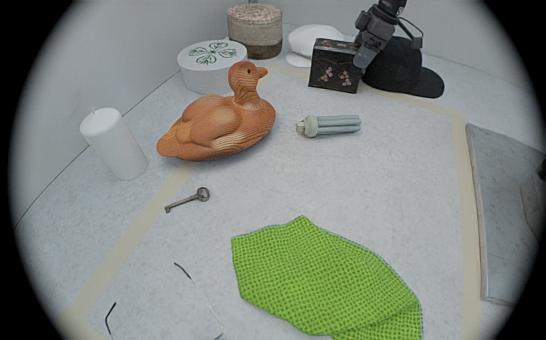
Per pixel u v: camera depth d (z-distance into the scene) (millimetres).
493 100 644
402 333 290
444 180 452
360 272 317
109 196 419
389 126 547
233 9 683
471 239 374
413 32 777
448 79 701
